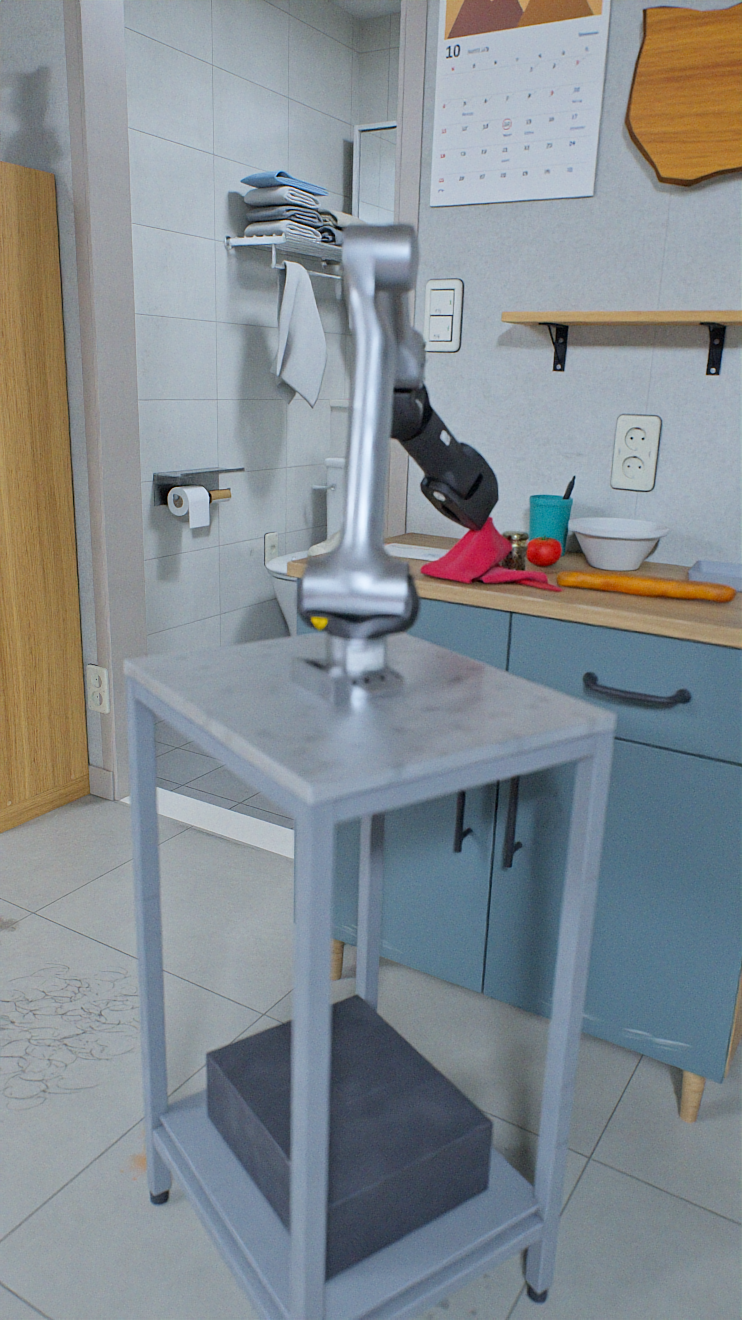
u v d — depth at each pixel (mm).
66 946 1895
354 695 986
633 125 1486
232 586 3528
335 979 1815
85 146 2094
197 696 986
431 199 1714
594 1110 1511
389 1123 1131
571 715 965
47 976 1800
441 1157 1099
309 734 891
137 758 1117
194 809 2506
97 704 2493
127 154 2190
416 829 1561
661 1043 1419
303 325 3228
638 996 1421
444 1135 1115
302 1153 887
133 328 2297
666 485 1624
